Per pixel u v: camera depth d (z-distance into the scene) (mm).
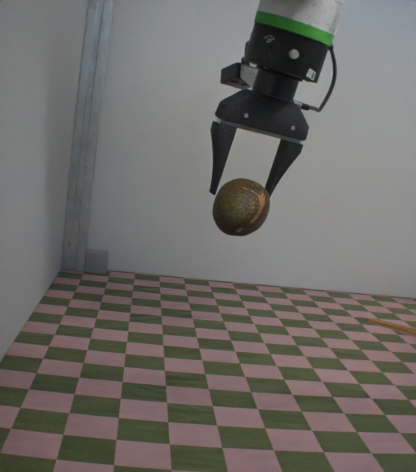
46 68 747
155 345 781
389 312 1093
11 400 566
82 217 1114
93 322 842
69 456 480
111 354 728
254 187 841
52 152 882
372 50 1152
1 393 578
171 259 1181
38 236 840
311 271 1209
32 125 707
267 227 1188
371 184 1193
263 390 673
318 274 1211
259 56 781
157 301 993
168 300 1007
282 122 838
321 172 1180
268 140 1162
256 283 1203
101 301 952
